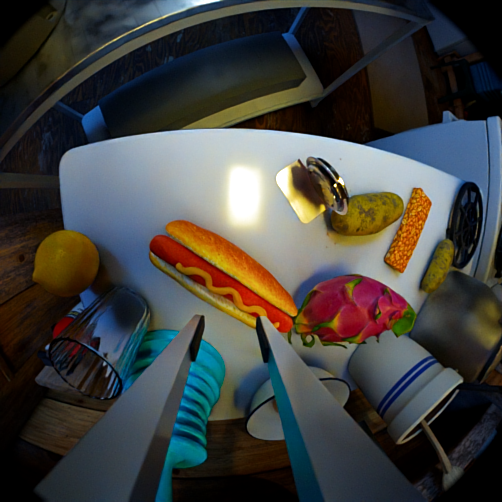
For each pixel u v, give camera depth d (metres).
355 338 0.156
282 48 0.584
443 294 0.241
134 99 0.583
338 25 0.777
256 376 0.252
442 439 0.205
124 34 0.146
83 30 0.127
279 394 0.054
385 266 0.233
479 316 0.169
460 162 0.348
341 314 0.159
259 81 0.625
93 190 0.163
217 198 0.183
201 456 0.123
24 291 0.360
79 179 0.157
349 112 0.984
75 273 0.127
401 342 0.217
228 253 0.159
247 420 0.193
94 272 0.151
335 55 0.858
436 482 0.086
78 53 0.140
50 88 0.150
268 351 0.076
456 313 0.204
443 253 0.220
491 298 0.169
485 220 0.301
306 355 0.254
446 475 0.077
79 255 0.131
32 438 0.211
